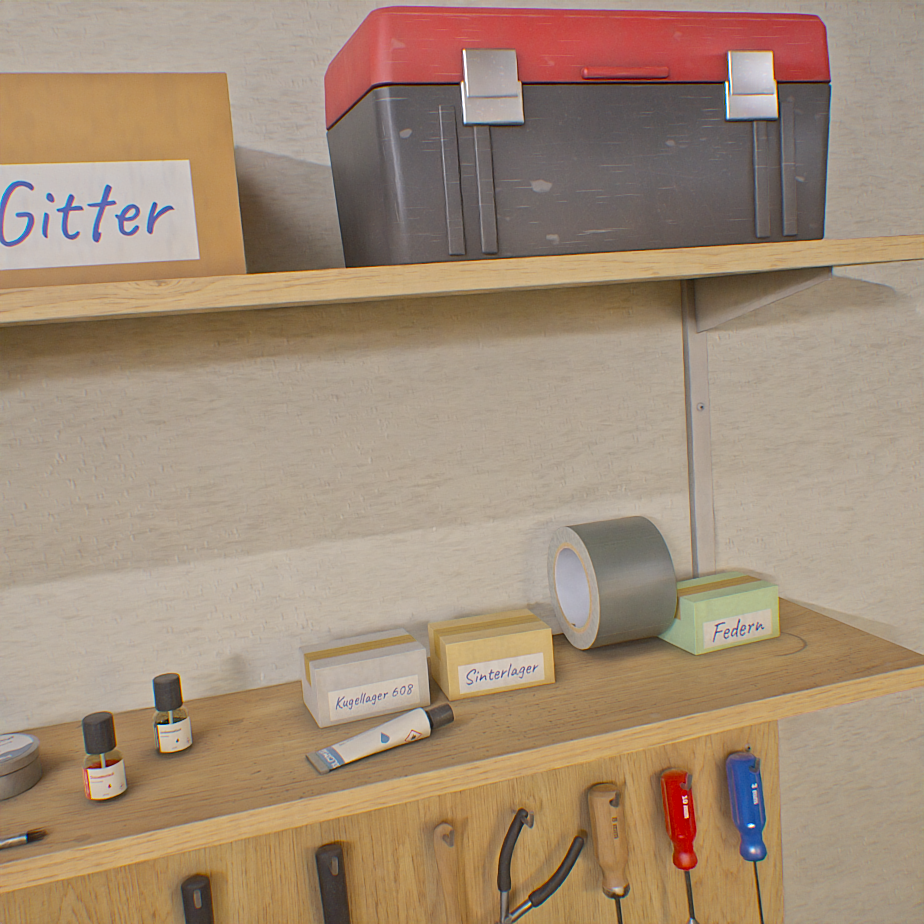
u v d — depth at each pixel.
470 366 0.981
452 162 0.724
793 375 1.096
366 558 0.970
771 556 1.113
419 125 0.717
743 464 1.089
